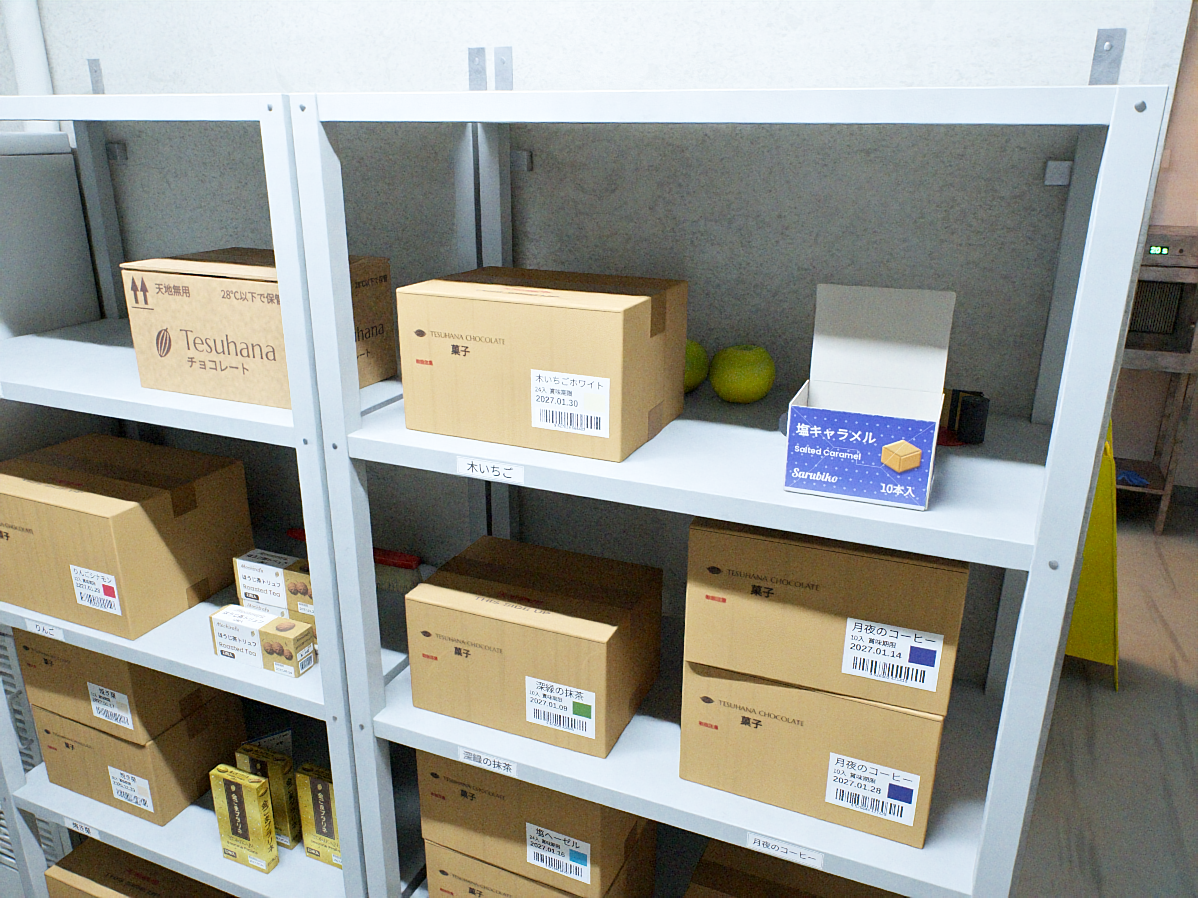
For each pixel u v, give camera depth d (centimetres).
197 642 148.9
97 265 181.6
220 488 161.7
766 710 109.8
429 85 147.7
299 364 115.0
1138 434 459.5
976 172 120.7
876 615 100.4
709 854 138.5
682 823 113.8
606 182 141.0
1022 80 115.6
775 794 113.0
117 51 170.5
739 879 133.9
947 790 116.6
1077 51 112.4
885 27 119.7
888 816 107.3
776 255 134.2
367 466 177.3
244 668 141.8
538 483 106.8
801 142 128.1
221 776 154.4
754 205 133.3
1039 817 251.7
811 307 134.5
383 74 150.4
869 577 99.3
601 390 104.7
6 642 185.8
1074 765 272.3
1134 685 311.6
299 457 119.8
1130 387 454.5
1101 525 295.2
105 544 144.2
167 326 130.3
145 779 165.5
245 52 159.5
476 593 127.3
